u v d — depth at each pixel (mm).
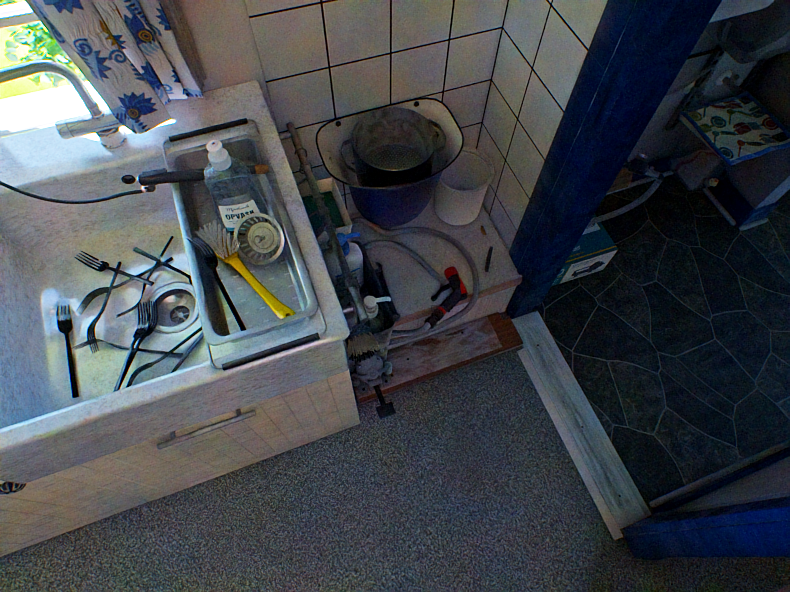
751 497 1092
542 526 1477
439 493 1511
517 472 1545
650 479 1545
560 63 1079
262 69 1114
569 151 1132
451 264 1595
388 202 1294
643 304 1825
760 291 1862
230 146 1001
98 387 947
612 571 1428
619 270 1889
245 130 1019
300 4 1022
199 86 1049
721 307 1827
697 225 1994
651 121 1766
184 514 1468
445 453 1565
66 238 1070
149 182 922
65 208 1011
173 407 814
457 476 1535
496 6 1195
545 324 1778
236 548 1430
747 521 970
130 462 1059
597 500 1508
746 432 1620
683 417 1637
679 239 1961
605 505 1497
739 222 1975
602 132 1014
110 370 963
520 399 1651
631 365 1715
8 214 974
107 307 1024
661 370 1710
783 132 1689
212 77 1095
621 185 1602
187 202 945
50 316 1007
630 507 1494
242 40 1049
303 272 860
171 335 1001
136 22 869
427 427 1601
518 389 1666
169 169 956
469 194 1512
